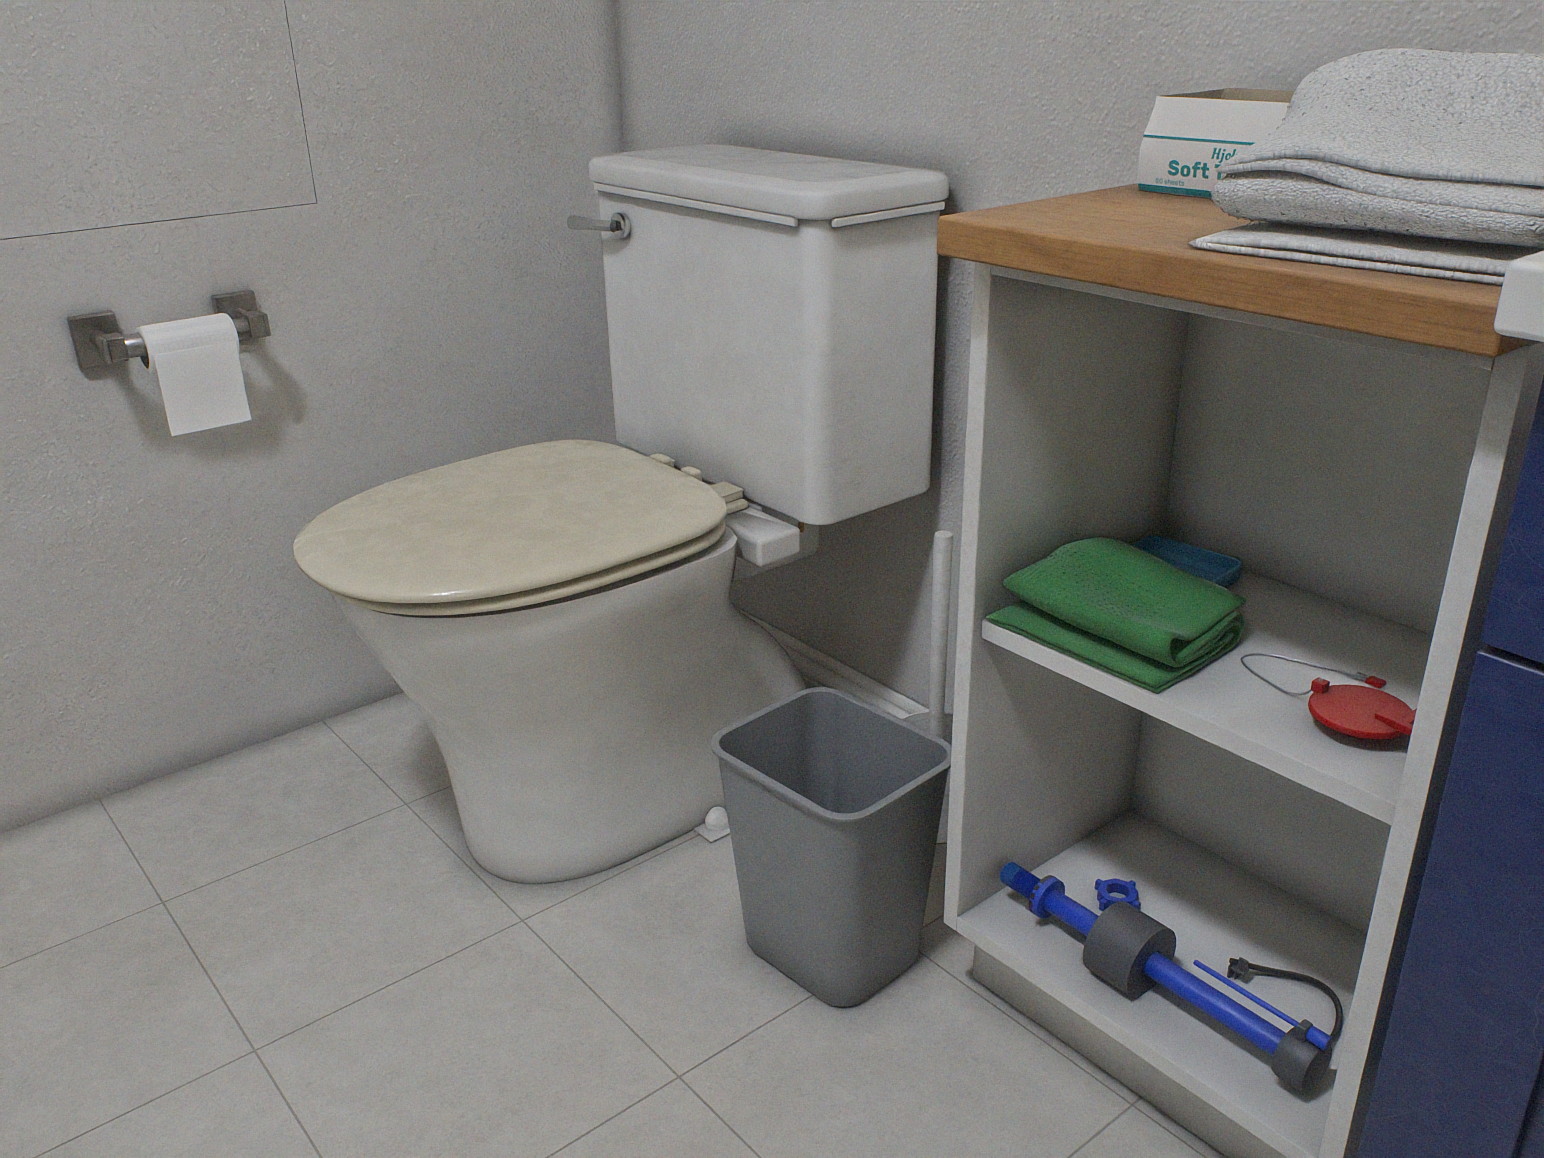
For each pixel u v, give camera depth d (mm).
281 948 1437
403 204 1722
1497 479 763
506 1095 1240
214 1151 1187
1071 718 1304
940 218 984
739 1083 1248
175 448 1634
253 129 1574
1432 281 746
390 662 1356
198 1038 1316
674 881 1532
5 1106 1239
